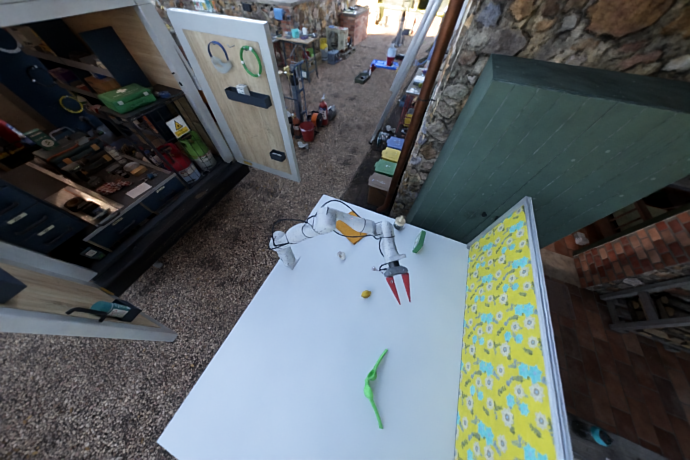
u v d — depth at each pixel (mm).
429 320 1177
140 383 1638
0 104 2358
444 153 1404
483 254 1239
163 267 2217
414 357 1070
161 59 1616
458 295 1265
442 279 1322
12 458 1393
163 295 2040
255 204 2768
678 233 1627
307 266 1352
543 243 1440
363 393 980
